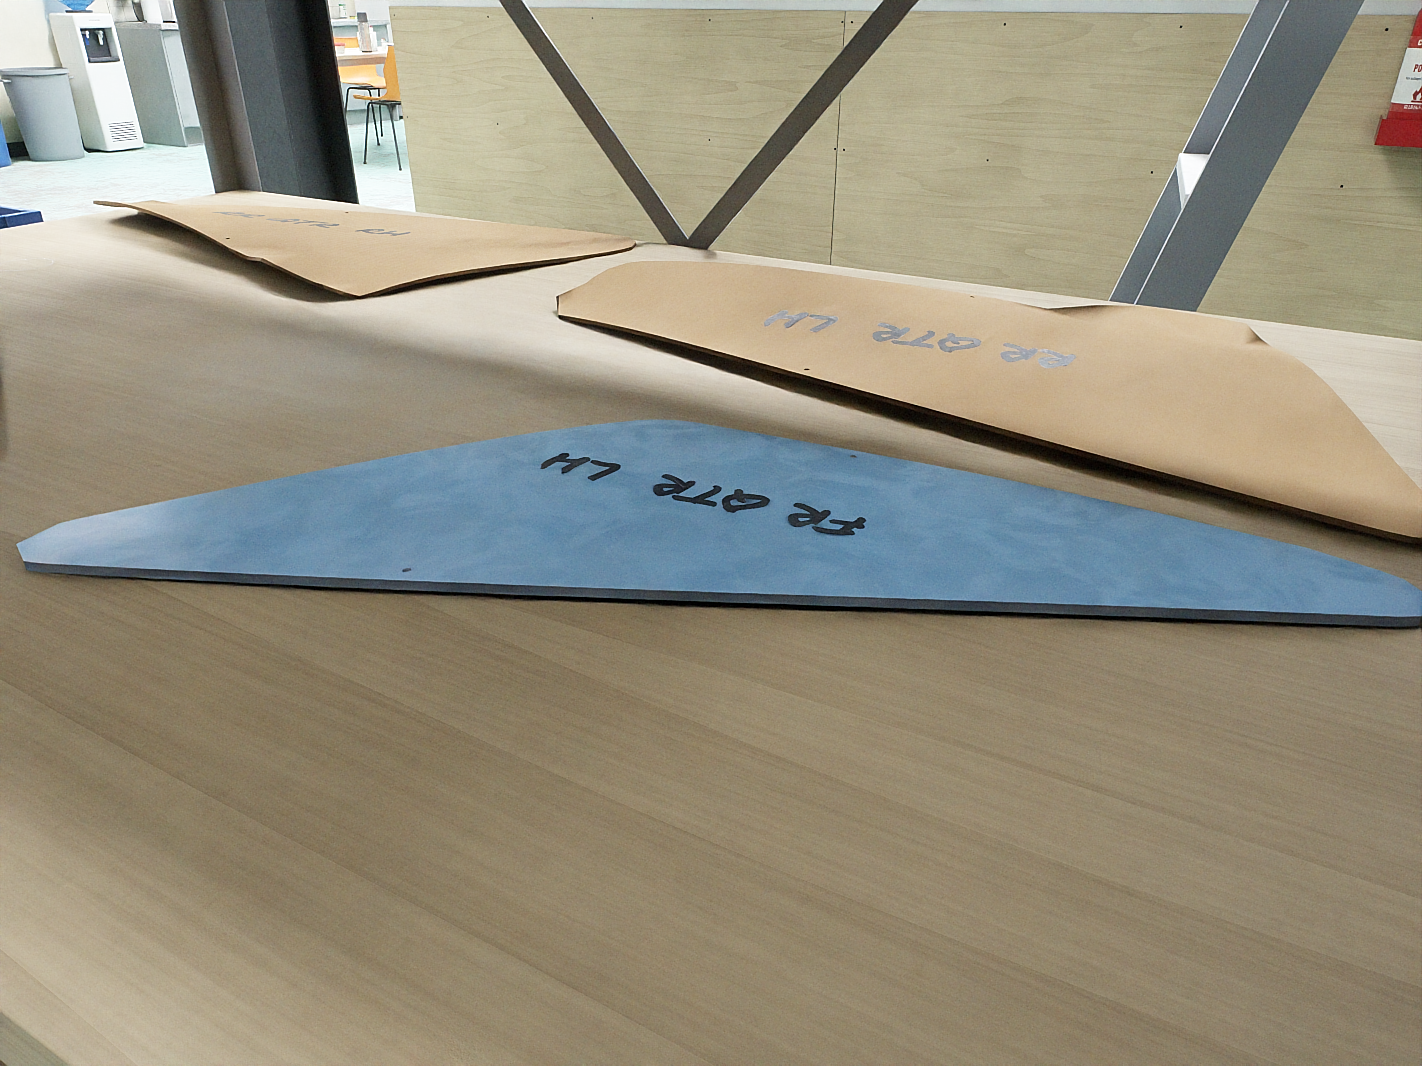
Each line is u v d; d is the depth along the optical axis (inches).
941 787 11.06
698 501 16.71
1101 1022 8.53
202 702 12.34
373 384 22.53
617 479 17.46
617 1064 8.17
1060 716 12.17
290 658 13.17
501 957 9.08
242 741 11.70
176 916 9.47
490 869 9.99
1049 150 147.76
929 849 10.25
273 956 9.08
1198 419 20.13
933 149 155.83
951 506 16.71
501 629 13.80
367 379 22.82
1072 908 9.60
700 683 12.73
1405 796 10.97
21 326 26.35
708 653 13.31
